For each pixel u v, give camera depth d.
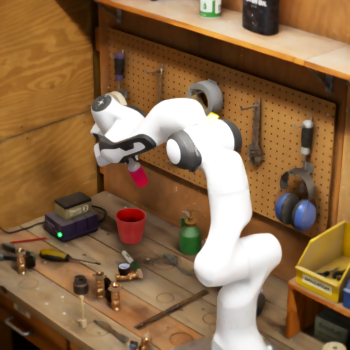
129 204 3.639
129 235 3.343
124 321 2.948
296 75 2.839
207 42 3.072
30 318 3.095
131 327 2.919
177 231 3.454
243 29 2.767
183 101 2.640
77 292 3.075
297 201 2.926
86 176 3.729
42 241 3.385
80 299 3.063
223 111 3.085
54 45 3.406
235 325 2.639
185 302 3.035
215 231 2.554
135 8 2.964
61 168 3.624
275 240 2.620
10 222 3.531
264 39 2.684
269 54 2.616
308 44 2.648
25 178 3.514
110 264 3.249
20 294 3.080
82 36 3.484
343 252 2.899
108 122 2.943
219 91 3.047
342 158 2.808
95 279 3.164
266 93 2.921
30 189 3.548
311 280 2.719
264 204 3.079
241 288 2.631
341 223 2.843
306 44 2.648
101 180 3.792
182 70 3.167
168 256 3.286
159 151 3.385
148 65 3.285
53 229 3.394
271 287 3.122
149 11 2.928
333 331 2.813
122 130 2.888
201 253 2.555
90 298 3.062
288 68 2.854
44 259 3.276
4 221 3.509
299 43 2.655
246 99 2.992
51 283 3.140
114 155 2.874
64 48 3.443
